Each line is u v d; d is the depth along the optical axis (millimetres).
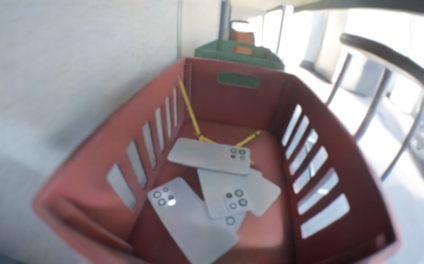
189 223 194
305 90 275
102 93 220
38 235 81
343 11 1063
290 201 241
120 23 220
